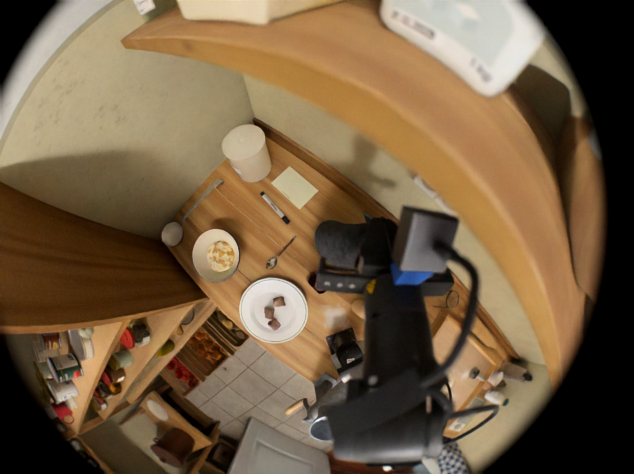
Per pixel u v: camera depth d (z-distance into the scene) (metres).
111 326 0.230
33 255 0.098
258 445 0.710
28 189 0.115
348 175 0.564
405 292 0.126
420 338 0.094
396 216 0.535
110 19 0.092
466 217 0.059
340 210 0.621
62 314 0.107
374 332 0.118
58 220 0.196
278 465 0.555
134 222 0.482
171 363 1.065
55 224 0.182
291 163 0.672
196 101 0.416
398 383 0.073
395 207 0.504
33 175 0.120
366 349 0.116
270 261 0.586
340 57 0.059
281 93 0.444
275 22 0.074
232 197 0.650
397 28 0.064
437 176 0.059
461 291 0.477
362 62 0.058
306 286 0.565
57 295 0.117
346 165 0.528
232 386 1.111
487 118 0.051
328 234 0.425
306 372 0.488
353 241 0.301
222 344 1.050
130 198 0.422
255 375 1.142
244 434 0.772
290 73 0.070
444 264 0.107
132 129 0.312
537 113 0.060
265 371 1.151
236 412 1.028
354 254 0.332
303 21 0.073
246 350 1.203
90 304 0.175
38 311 0.066
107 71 0.169
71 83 0.116
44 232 0.143
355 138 0.409
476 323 0.422
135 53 0.192
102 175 0.302
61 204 0.217
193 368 1.010
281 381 1.122
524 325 0.234
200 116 0.465
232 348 1.088
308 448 0.842
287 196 0.640
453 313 0.495
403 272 0.120
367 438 0.054
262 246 0.603
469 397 0.330
